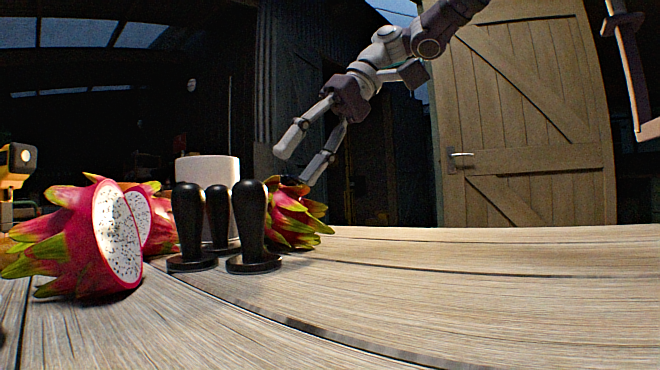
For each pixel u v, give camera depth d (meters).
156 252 0.333
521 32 1.441
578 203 1.337
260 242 0.284
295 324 0.159
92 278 0.158
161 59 3.294
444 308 0.163
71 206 0.159
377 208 5.822
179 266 0.263
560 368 0.086
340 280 0.238
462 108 1.601
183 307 0.175
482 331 0.128
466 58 1.582
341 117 0.338
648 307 0.108
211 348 0.124
